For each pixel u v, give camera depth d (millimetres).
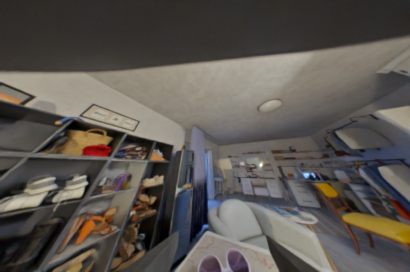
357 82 1245
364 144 1668
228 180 3906
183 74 1112
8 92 572
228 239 339
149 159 1077
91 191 650
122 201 872
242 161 4078
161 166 1348
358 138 1741
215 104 1659
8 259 436
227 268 228
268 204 2481
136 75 1118
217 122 2346
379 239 1292
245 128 2742
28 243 442
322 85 1286
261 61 982
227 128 2728
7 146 589
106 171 963
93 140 780
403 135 1439
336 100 1590
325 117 2156
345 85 1290
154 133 1684
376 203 1753
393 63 983
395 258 1030
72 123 710
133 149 1046
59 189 603
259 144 4161
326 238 1320
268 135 3404
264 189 2950
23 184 545
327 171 2865
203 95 1445
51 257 478
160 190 1134
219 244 315
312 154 3225
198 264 252
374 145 1614
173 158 1913
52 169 699
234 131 2972
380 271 906
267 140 4083
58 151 645
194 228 1389
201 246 308
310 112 1944
